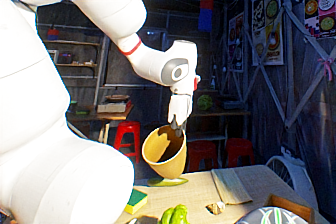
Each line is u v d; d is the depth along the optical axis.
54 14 3.777
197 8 4.690
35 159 0.267
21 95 0.217
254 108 3.001
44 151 0.277
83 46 5.109
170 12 4.487
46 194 0.228
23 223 0.230
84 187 0.228
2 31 0.207
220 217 0.646
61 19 3.796
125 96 2.340
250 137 3.038
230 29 3.515
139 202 0.669
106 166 0.253
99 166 0.249
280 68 4.249
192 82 0.646
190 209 0.678
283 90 4.078
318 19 1.581
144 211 0.660
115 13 0.370
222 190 0.774
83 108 2.190
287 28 1.832
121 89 3.920
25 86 0.221
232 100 2.672
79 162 0.252
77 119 1.784
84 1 0.338
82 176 0.237
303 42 3.637
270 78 4.589
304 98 1.516
